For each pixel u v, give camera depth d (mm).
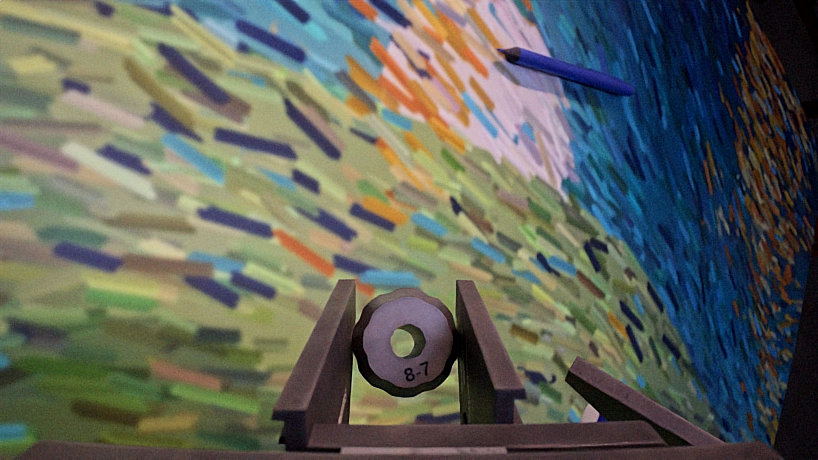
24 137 201
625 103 434
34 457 67
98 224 217
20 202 201
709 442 129
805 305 2799
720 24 545
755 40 601
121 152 223
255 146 257
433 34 320
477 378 109
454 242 327
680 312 480
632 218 436
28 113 202
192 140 240
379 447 80
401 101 306
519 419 99
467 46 335
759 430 594
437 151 320
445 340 136
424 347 135
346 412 135
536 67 362
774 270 616
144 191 228
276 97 263
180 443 234
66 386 209
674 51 484
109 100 220
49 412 204
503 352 103
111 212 220
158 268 231
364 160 292
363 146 291
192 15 240
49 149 207
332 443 81
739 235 557
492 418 89
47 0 205
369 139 294
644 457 70
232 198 250
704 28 523
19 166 200
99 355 216
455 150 328
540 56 360
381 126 298
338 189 282
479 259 338
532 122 368
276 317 262
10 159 199
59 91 209
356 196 288
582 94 401
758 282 587
